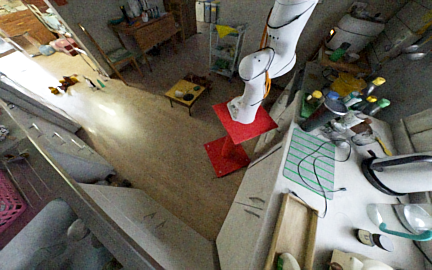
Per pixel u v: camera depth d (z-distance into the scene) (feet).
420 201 1.315
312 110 2.172
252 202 2.100
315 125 1.736
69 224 1.794
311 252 1.125
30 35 8.506
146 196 3.448
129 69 7.742
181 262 1.637
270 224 1.320
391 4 2.914
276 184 1.537
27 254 1.427
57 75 7.639
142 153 4.720
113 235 1.271
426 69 1.837
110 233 1.279
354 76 2.144
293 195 1.467
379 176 1.435
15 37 7.957
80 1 4.733
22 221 1.326
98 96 6.450
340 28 3.157
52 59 8.821
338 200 1.426
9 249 1.246
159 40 6.648
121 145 4.901
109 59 5.475
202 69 7.589
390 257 1.139
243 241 1.656
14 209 1.278
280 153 1.852
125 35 6.842
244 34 5.202
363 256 1.046
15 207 1.288
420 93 1.788
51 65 8.349
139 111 5.831
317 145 1.808
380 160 1.484
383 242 1.038
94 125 5.437
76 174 3.019
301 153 1.744
